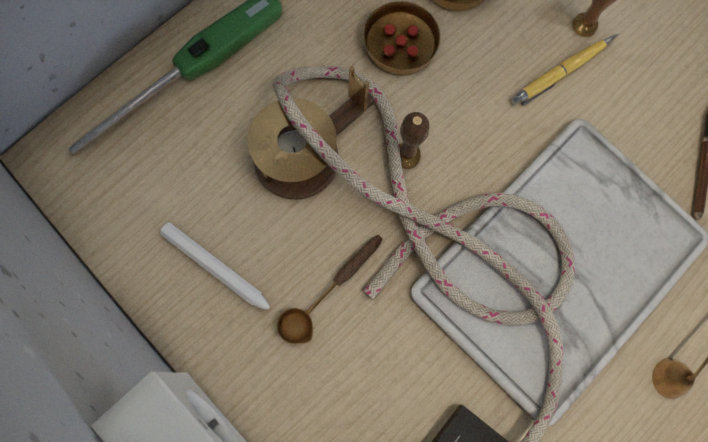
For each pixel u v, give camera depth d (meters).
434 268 0.563
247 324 0.575
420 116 0.528
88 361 0.387
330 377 0.566
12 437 0.236
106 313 0.523
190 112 0.618
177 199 0.599
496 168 0.611
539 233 0.588
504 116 0.623
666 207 0.594
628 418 0.563
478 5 0.645
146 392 0.314
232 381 0.564
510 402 0.564
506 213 0.592
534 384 0.558
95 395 0.352
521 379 0.559
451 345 0.574
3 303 0.336
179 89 0.623
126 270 0.583
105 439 0.308
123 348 0.484
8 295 0.352
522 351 0.564
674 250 0.587
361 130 0.617
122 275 0.582
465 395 0.565
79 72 0.605
